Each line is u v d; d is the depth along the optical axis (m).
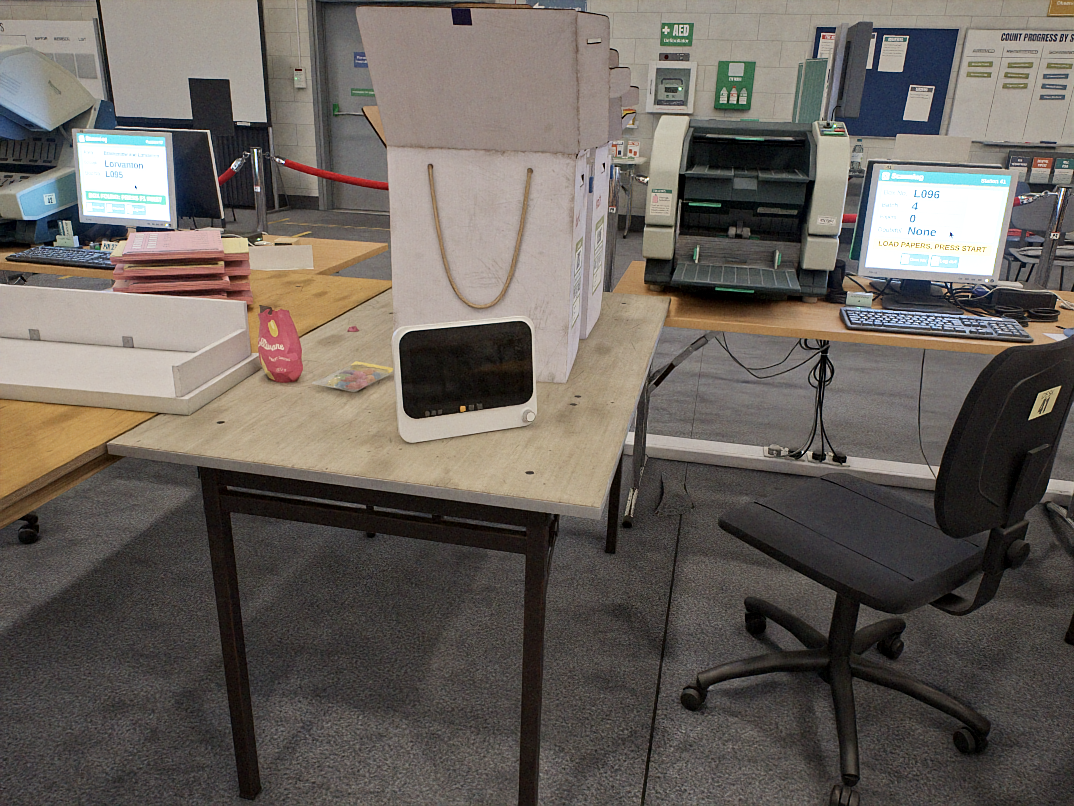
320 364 1.651
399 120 1.435
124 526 2.556
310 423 1.360
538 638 1.313
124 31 8.697
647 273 2.505
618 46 7.985
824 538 1.670
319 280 2.368
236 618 1.457
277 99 8.920
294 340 1.524
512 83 1.345
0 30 9.027
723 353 4.486
